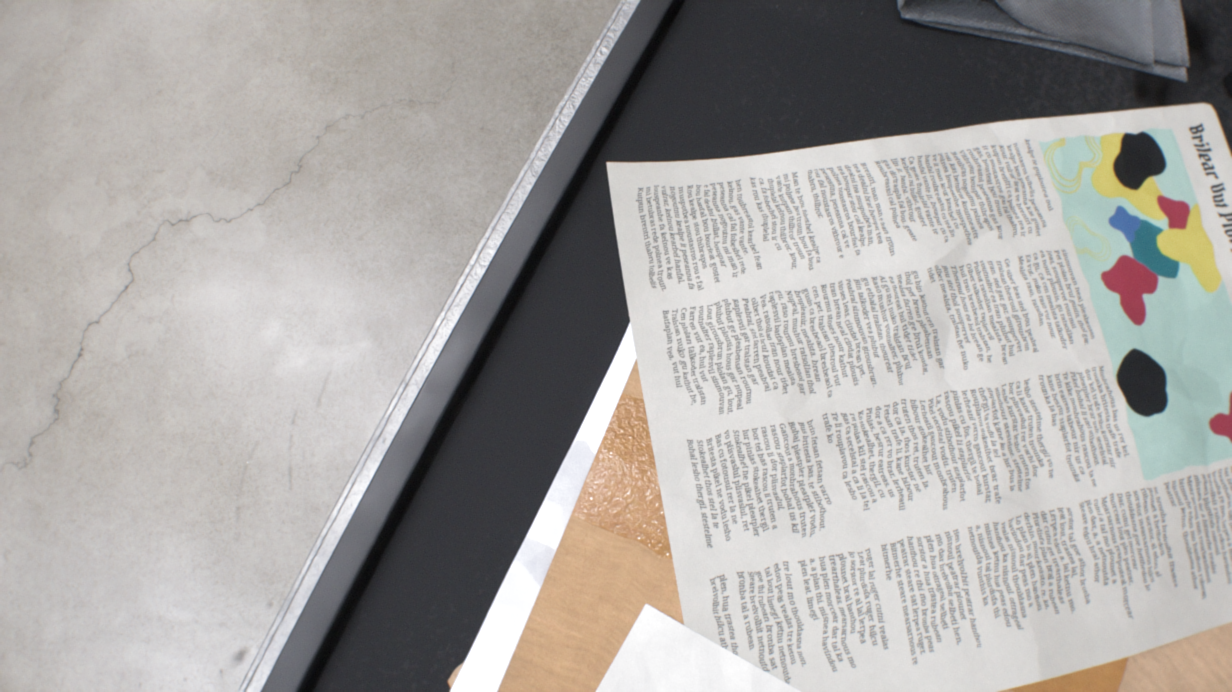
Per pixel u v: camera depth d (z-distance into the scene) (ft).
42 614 3.871
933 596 0.990
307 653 0.964
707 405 1.047
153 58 4.533
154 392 4.125
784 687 0.972
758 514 1.010
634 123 1.154
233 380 4.146
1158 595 1.000
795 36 1.189
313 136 4.436
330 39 4.566
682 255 1.095
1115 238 1.123
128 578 3.924
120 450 4.058
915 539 1.004
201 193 4.358
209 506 4.010
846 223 1.110
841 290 1.081
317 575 1.201
